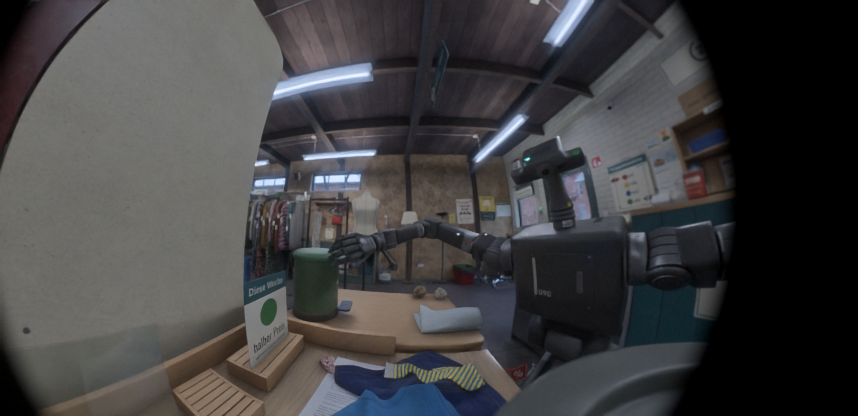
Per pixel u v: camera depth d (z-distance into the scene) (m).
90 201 0.096
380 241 0.536
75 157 0.071
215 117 0.316
